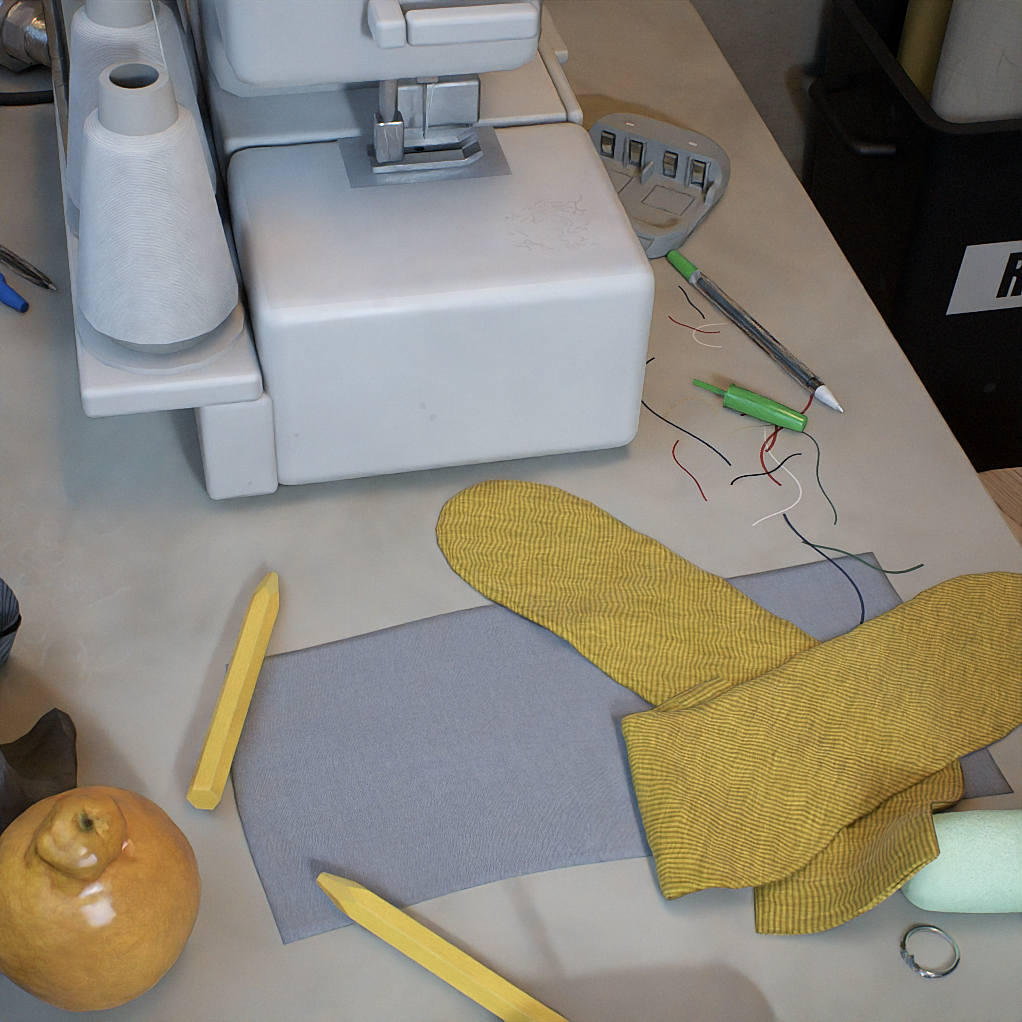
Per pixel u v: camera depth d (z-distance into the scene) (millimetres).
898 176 1622
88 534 751
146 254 681
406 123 793
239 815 651
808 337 872
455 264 724
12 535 749
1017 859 614
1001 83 1549
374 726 682
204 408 721
